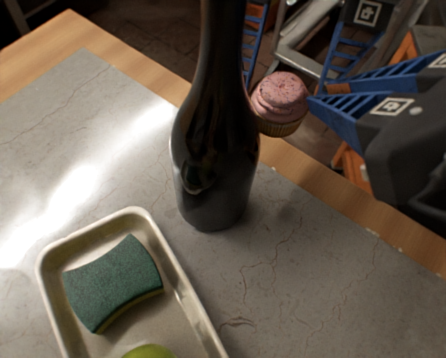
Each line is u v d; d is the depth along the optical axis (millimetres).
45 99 520
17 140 484
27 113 507
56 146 482
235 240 430
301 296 401
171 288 397
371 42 319
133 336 370
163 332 374
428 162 180
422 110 186
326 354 374
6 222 427
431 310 401
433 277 420
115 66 561
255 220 444
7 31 1874
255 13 2029
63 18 610
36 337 368
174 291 395
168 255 394
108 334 370
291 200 460
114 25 1938
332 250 430
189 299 377
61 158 473
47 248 390
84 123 503
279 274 412
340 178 481
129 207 418
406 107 209
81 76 546
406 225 452
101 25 1933
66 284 366
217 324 383
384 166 180
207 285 402
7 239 417
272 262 419
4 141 482
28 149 478
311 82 1805
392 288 411
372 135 214
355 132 226
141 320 378
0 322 373
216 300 395
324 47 1935
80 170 466
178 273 385
